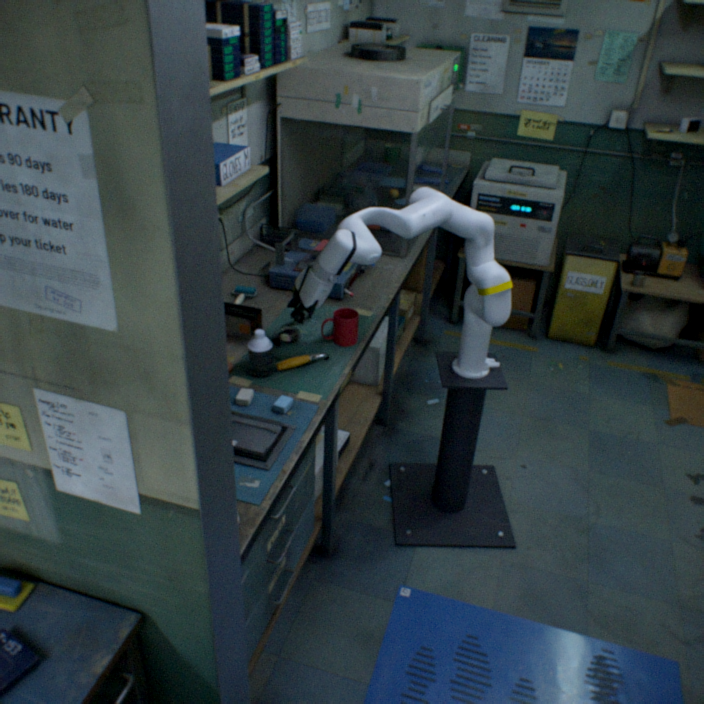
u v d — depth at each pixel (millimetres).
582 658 2061
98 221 813
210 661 1240
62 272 871
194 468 987
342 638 2082
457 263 4250
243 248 2643
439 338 3727
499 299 2011
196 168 809
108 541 1144
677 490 2749
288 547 1963
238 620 1296
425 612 2175
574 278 3570
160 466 1007
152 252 814
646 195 3720
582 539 2490
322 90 2476
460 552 2405
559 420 3123
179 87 740
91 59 711
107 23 686
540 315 3705
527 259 3572
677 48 3336
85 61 714
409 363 3486
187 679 1297
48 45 718
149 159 751
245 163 2137
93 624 1186
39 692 1075
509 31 3516
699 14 3242
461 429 2336
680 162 3568
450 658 2038
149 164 754
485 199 3478
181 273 823
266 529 1725
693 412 3233
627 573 2362
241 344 2069
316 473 2303
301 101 2520
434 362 3507
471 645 2080
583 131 3652
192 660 1257
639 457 2920
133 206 788
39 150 787
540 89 3606
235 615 1273
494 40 3554
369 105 2453
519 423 3087
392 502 2600
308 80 2473
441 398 3228
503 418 3114
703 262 3808
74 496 1108
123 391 950
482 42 3575
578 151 3710
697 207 3674
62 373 968
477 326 2147
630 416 3180
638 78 3450
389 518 2531
